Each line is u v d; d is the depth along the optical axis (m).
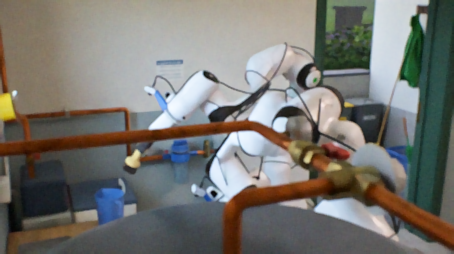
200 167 2.965
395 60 5.772
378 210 0.615
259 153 1.334
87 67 2.590
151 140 0.814
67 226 2.105
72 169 2.698
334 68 8.334
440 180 3.656
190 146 2.908
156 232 0.698
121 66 2.651
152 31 2.661
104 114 2.683
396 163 0.618
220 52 2.826
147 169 2.850
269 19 2.880
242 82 2.921
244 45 2.866
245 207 0.555
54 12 2.468
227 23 2.797
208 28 2.766
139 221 0.734
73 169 2.700
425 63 3.613
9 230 2.155
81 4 2.503
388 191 0.557
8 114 1.776
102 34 2.575
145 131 0.809
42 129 2.590
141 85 2.714
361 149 0.636
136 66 2.679
